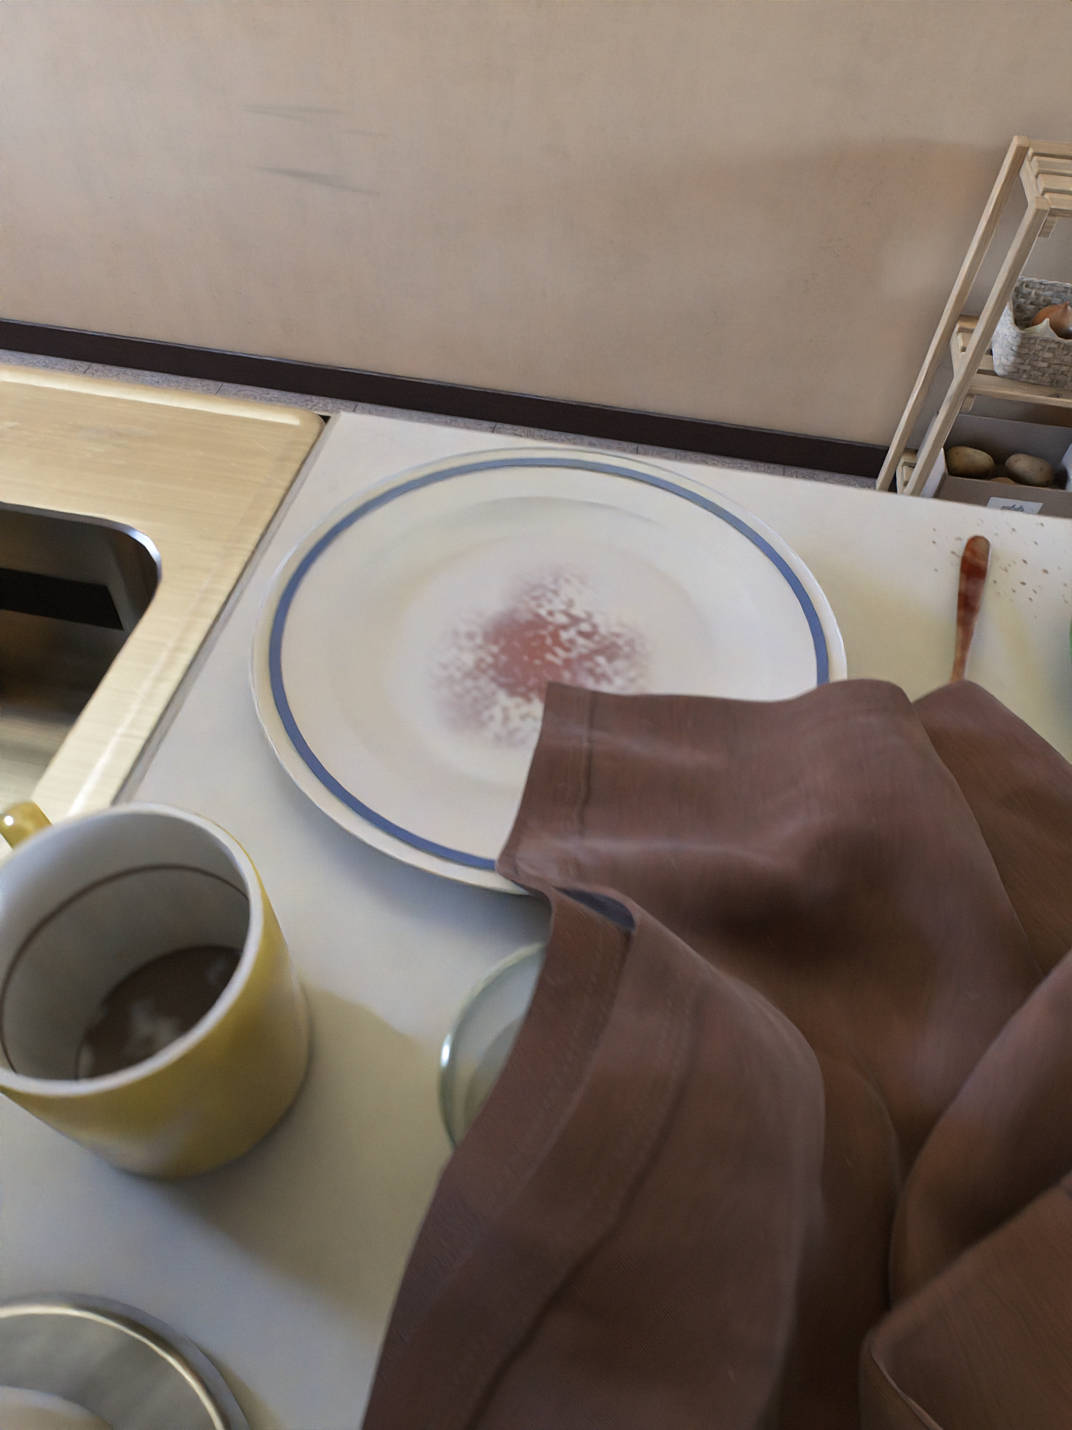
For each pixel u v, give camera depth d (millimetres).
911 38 1393
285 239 1823
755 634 429
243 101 1641
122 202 1828
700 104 1512
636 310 1798
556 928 240
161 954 331
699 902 316
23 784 580
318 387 2059
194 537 479
